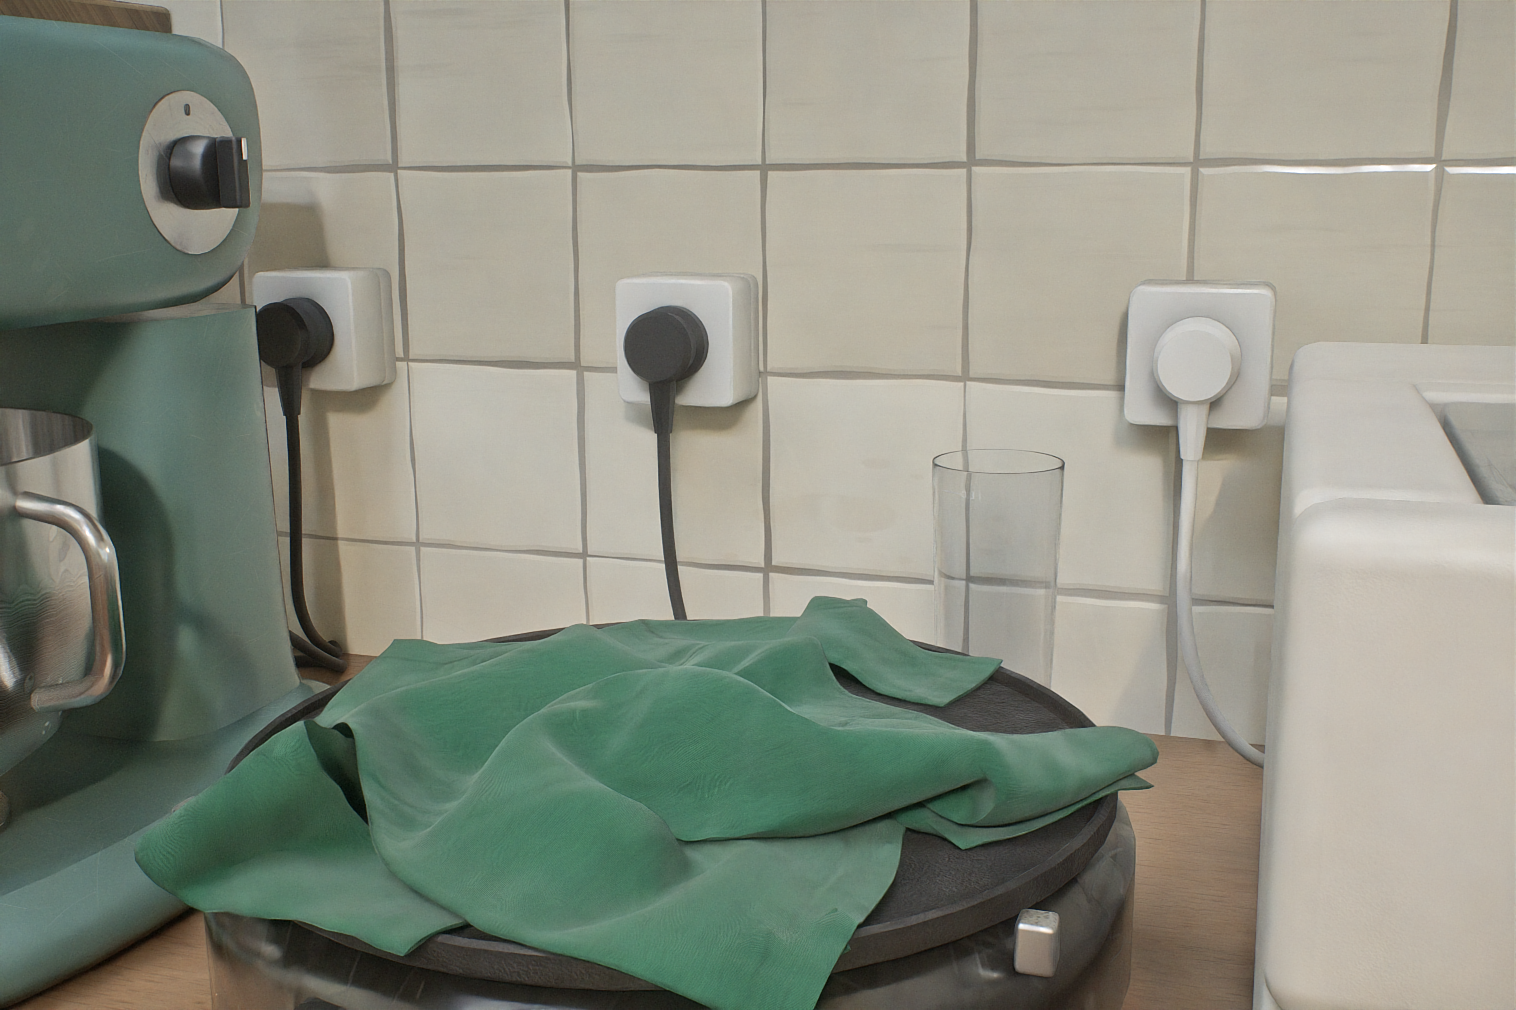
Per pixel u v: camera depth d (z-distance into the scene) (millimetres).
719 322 803
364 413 926
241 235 733
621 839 464
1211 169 754
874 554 846
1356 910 360
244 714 751
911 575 842
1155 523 796
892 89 793
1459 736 346
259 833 474
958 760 487
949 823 504
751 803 498
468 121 868
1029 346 798
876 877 472
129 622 715
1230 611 794
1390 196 732
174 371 702
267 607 771
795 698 626
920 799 490
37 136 603
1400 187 730
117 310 663
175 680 720
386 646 955
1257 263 756
